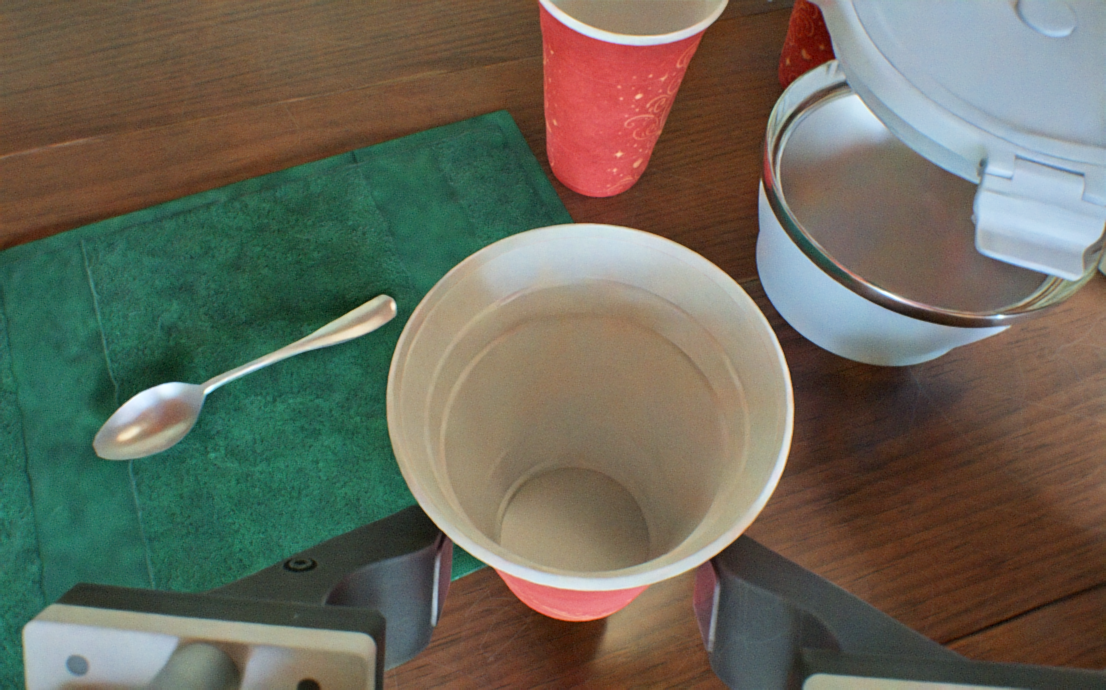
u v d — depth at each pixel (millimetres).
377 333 351
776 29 467
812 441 341
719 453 184
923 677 100
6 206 379
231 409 330
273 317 352
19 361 336
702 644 298
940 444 343
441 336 176
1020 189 221
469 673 289
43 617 99
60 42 433
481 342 191
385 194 389
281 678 98
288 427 327
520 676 290
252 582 131
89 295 353
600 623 300
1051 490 335
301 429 327
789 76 430
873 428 345
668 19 359
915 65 241
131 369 336
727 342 176
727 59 452
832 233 387
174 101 416
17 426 322
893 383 356
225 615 102
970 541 323
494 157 404
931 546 321
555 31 316
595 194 397
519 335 198
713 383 186
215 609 104
